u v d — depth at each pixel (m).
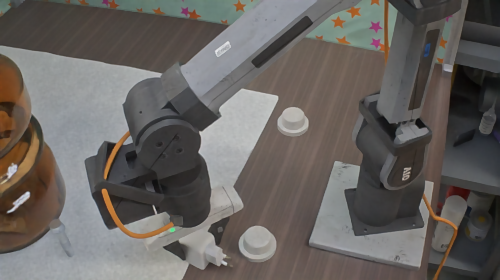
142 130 0.460
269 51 0.456
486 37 1.031
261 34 0.448
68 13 1.176
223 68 0.456
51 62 1.037
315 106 0.923
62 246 0.694
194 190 0.533
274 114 0.912
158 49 1.055
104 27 1.123
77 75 0.999
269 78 0.979
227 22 1.104
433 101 0.926
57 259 0.711
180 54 1.040
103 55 1.050
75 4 1.202
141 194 0.504
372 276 0.688
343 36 1.036
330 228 0.729
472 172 1.273
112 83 0.974
